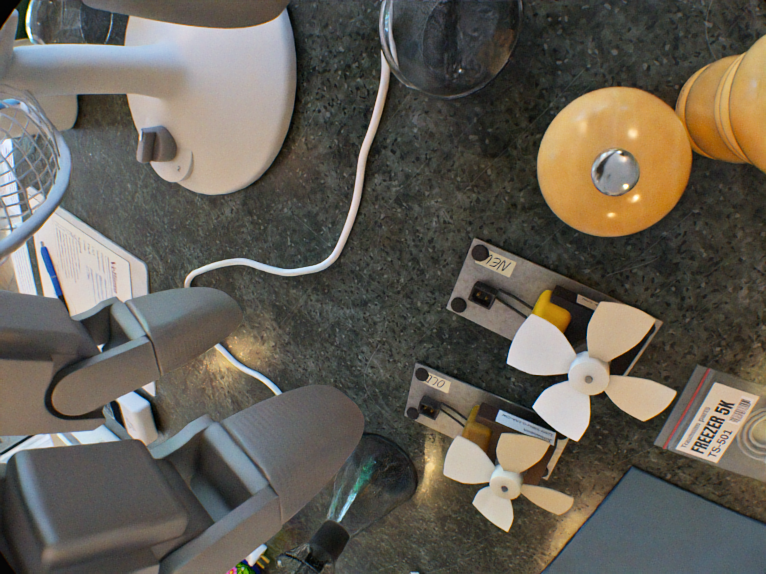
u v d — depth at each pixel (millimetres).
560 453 306
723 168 202
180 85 297
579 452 304
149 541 57
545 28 218
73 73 227
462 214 279
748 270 213
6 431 80
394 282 324
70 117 429
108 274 513
